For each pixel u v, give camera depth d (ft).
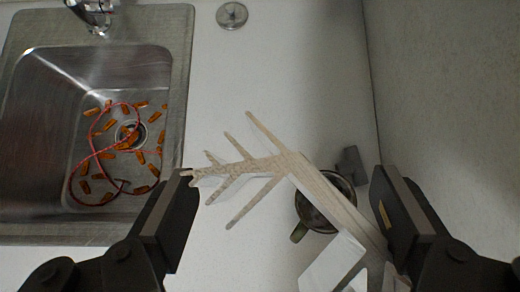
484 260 0.241
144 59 1.893
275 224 1.414
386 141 1.417
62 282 0.225
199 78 1.657
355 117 1.555
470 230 0.800
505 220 0.675
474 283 0.208
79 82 2.154
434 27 0.972
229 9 1.681
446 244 0.239
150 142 2.145
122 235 1.418
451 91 0.882
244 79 1.645
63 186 2.065
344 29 1.714
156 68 2.000
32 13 1.826
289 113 1.576
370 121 1.545
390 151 1.368
